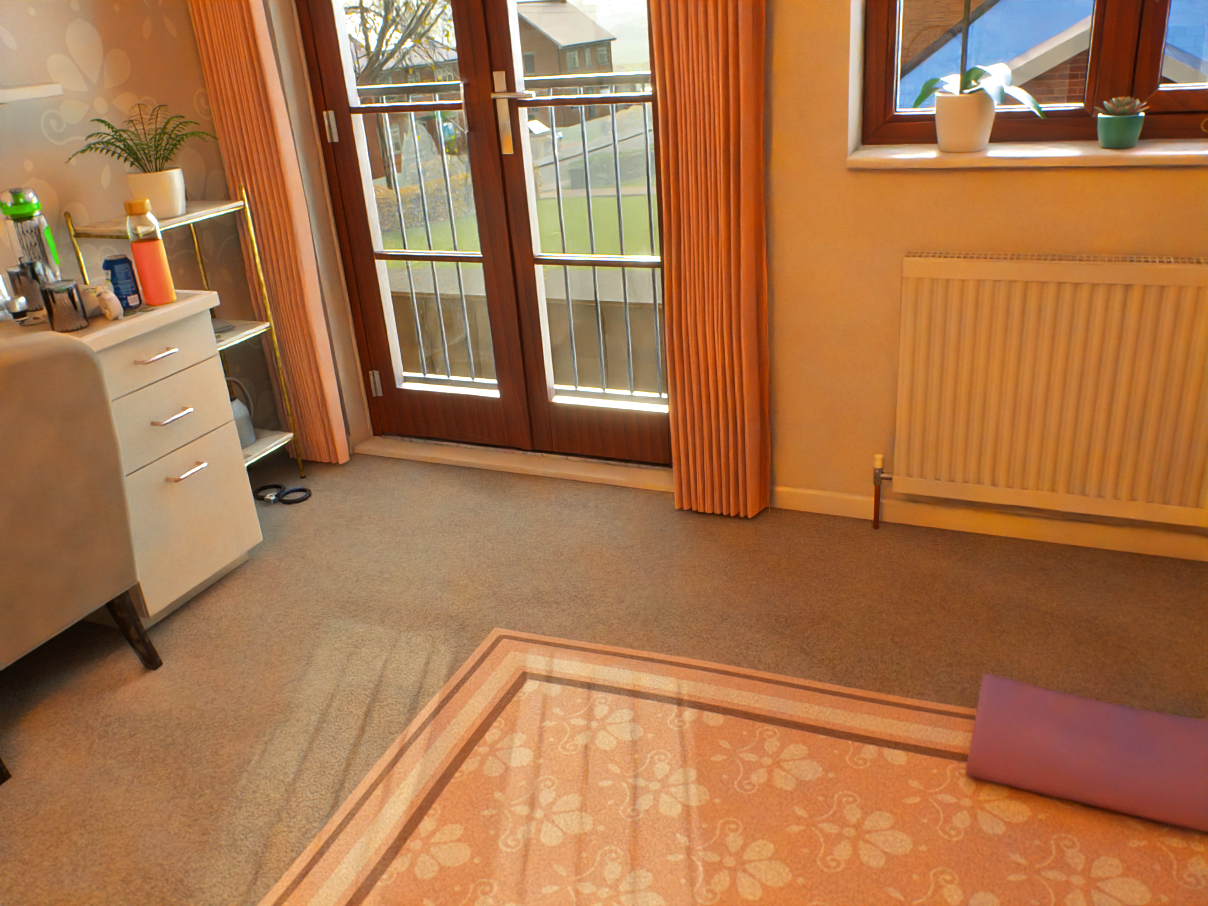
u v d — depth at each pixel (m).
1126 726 1.789
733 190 2.415
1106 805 1.686
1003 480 2.448
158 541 2.416
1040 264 2.222
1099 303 2.205
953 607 2.315
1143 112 2.264
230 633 2.443
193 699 2.210
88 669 2.347
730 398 2.632
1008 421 2.387
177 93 2.977
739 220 2.462
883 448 2.646
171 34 2.937
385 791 1.891
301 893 1.682
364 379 3.408
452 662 2.264
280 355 3.215
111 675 2.317
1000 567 2.456
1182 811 1.635
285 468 3.342
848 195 2.428
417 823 1.809
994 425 2.404
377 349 3.334
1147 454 2.289
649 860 1.691
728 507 2.774
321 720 2.109
